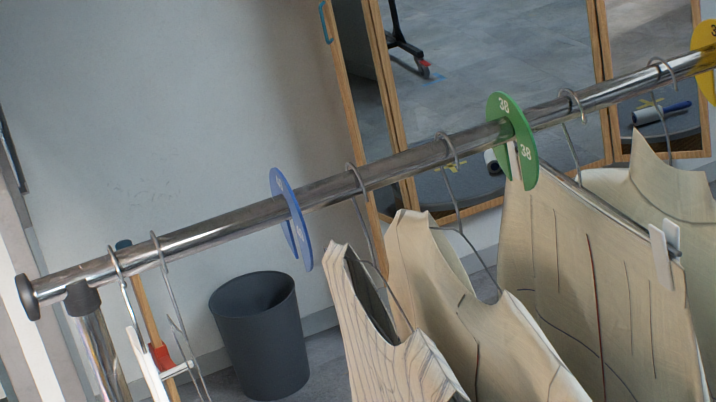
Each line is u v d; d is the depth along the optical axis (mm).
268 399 3293
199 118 3202
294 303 3240
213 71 3170
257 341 3190
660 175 1192
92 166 3138
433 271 1195
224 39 3150
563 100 1103
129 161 3171
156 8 3053
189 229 1011
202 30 3119
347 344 1277
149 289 3325
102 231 3213
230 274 3403
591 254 1190
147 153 3182
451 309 1190
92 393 3224
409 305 1376
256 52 3196
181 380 3460
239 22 3149
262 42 3192
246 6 3140
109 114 3106
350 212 3478
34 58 2983
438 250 1190
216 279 3392
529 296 1412
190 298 3383
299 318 3286
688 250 1165
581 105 1093
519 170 1285
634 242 1072
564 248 1248
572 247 1231
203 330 3435
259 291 3386
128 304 1028
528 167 1084
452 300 1161
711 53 1143
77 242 3197
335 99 3332
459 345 1221
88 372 3346
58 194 3131
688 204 1153
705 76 1194
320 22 3234
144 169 3195
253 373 3251
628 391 1195
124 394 1036
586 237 1185
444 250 1254
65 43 2999
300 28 3218
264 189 3348
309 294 3525
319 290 3533
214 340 3460
